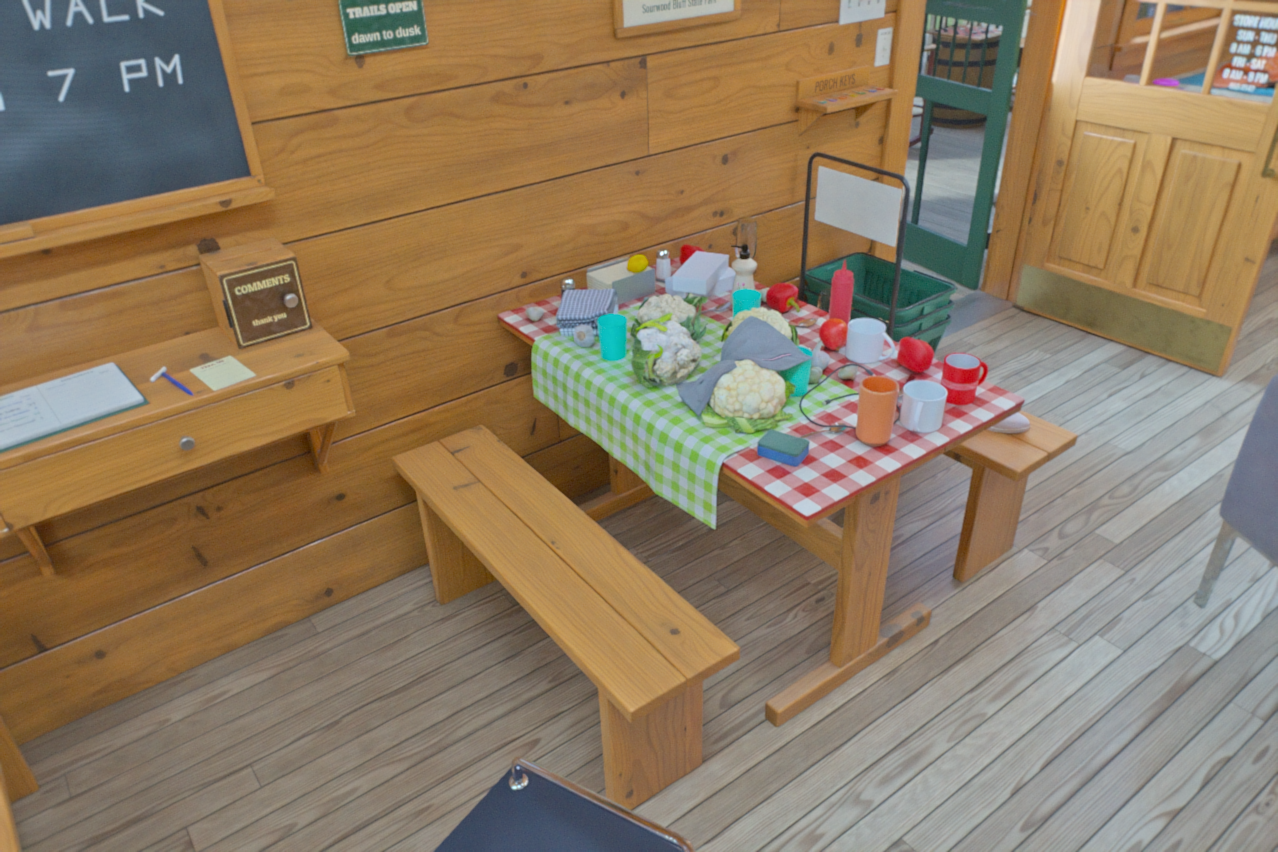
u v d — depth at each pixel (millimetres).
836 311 2400
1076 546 2845
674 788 2160
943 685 2396
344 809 2140
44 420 1815
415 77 2239
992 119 4079
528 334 2523
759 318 2245
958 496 3080
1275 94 3200
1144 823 2045
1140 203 3678
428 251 2446
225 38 1948
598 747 2265
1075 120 3765
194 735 2335
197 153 2011
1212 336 3640
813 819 2080
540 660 2515
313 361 2028
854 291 3482
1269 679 2379
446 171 2385
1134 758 2189
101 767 2261
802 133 3070
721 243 3069
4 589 2152
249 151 2066
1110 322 3944
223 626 2536
